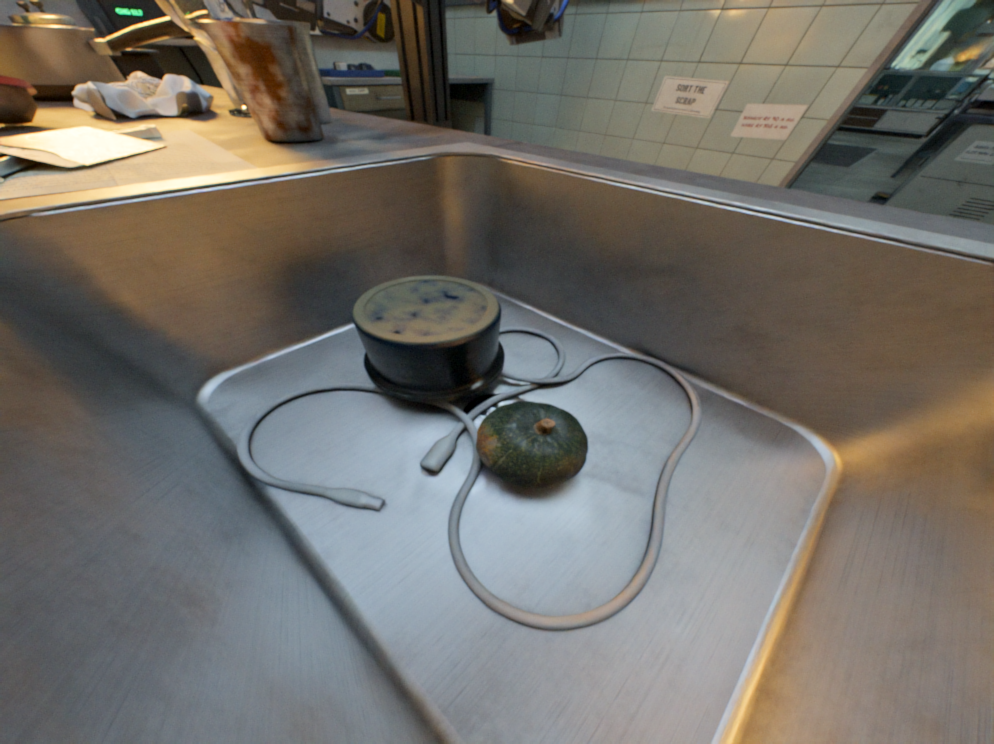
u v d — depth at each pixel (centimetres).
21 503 8.1
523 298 38.4
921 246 17.1
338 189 25.9
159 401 21.2
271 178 22.8
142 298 22.3
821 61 110.4
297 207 24.9
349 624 16.1
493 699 14.9
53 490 9.1
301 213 25.3
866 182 331.5
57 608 6.8
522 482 19.9
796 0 106.0
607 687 15.2
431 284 25.4
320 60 159.9
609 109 157.3
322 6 54.8
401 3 50.8
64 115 40.1
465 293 24.5
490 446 20.2
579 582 18.3
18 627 6.0
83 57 47.6
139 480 12.6
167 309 23.6
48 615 6.6
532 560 19.0
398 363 22.0
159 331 24.0
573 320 35.5
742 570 18.9
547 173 27.3
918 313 18.4
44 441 10.4
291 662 10.8
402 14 51.8
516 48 165.7
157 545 10.5
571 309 34.7
